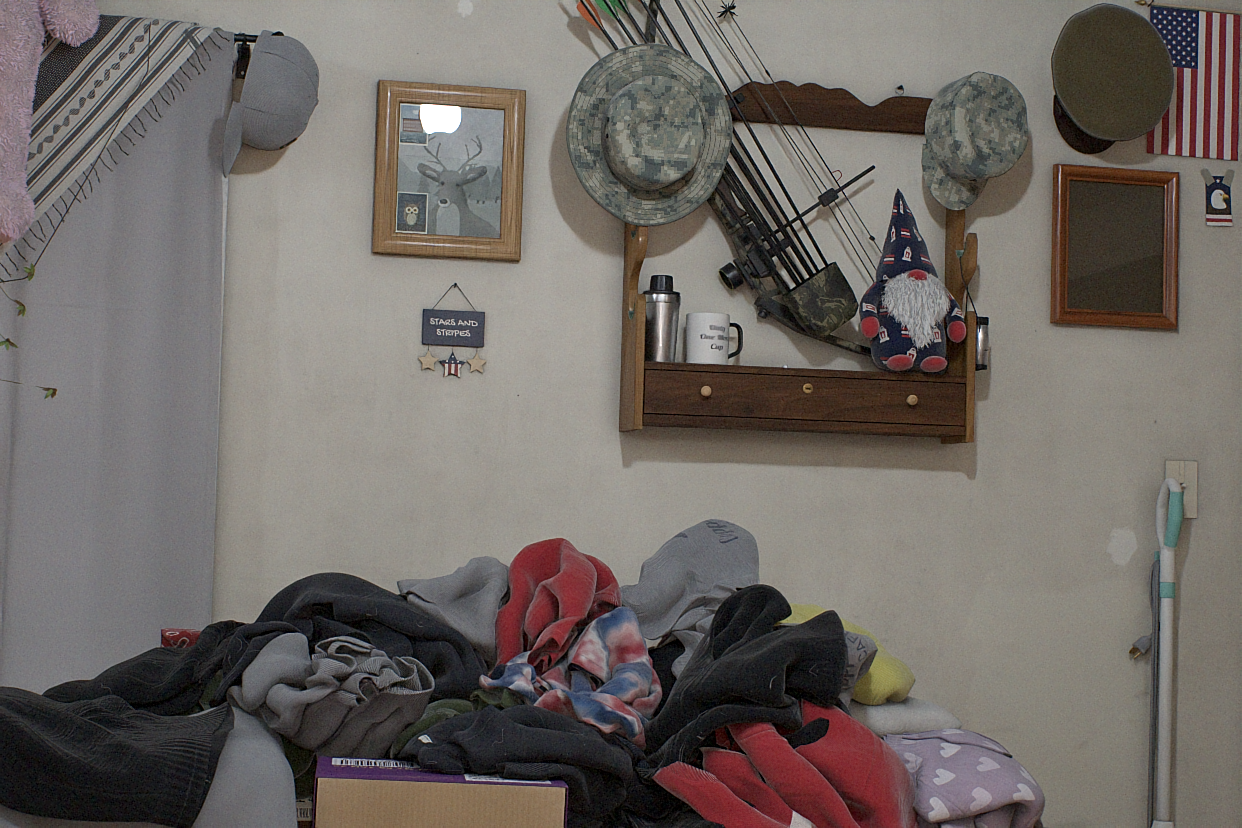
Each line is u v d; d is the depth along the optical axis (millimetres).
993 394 4098
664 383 3827
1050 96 4152
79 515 3628
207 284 3690
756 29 4029
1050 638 4100
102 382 3646
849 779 3088
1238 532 4195
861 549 4026
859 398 3905
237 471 3784
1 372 3629
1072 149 4157
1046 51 4154
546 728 3051
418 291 3868
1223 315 4210
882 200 4067
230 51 3699
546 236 3924
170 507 3654
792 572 3995
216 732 2909
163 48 3653
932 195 4090
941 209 4092
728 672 3121
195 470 3674
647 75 3813
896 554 4041
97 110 3626
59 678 3600
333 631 3282
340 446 3825
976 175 3911
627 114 3720
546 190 3928
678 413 3830
